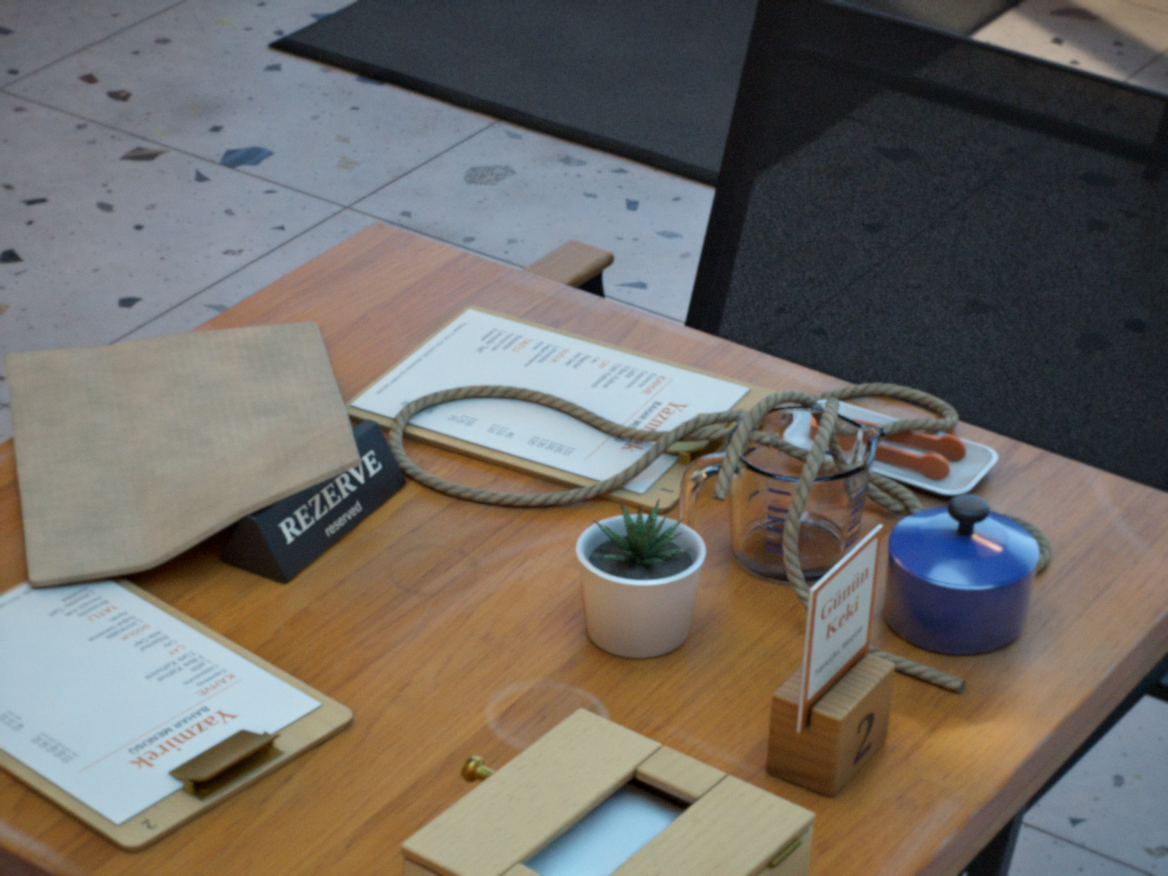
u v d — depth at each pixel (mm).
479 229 3559
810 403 1730
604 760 1474
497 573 1722
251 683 1615
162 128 3783
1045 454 1843
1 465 1811
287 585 1708
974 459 1825
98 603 1676
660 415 1861
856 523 1707
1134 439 2162
